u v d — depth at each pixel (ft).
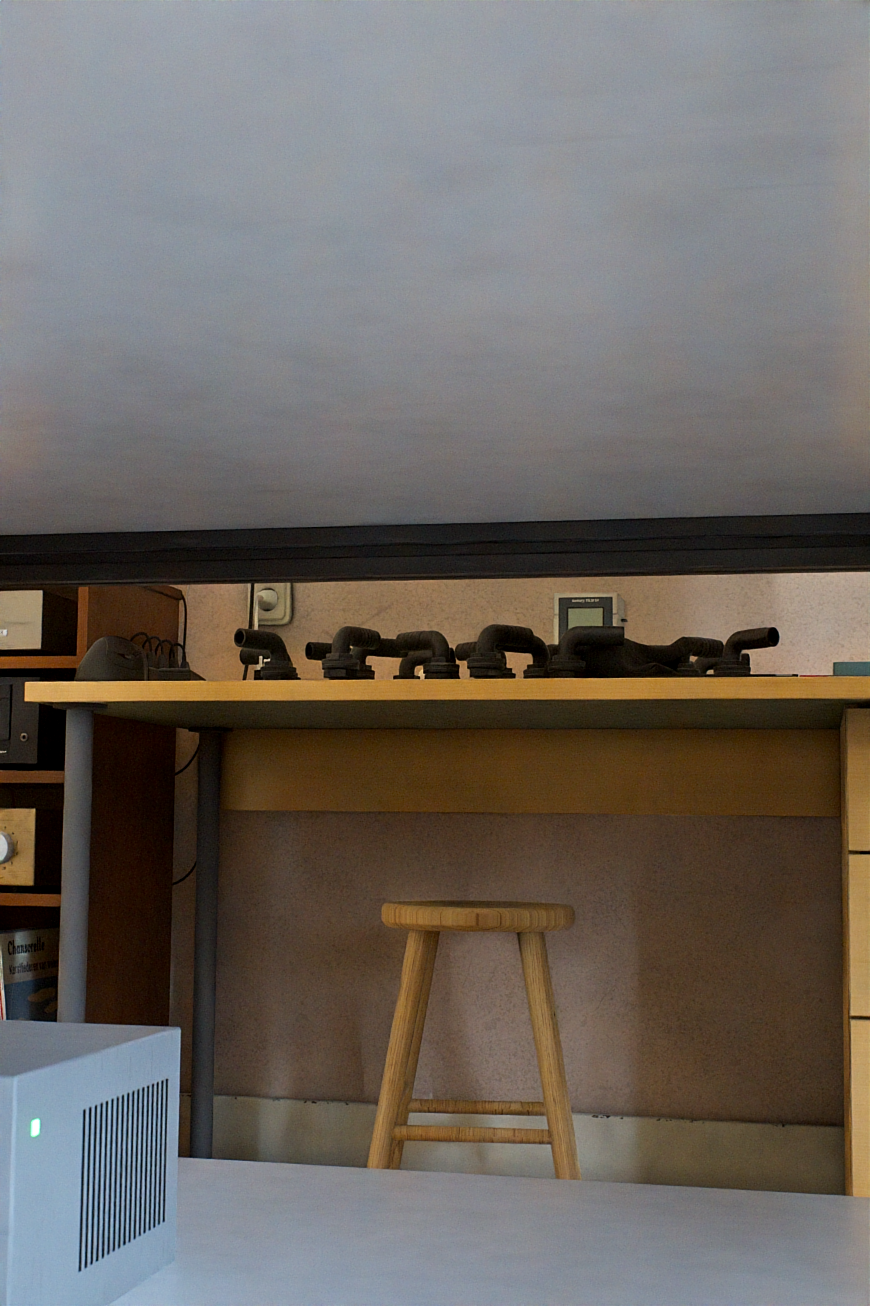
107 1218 4.085
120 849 9.634
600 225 2.955
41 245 3.096
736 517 5.594
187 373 3.949
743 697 7.567
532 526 5.739
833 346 3.660
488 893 10.135
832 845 9.721
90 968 9.223
